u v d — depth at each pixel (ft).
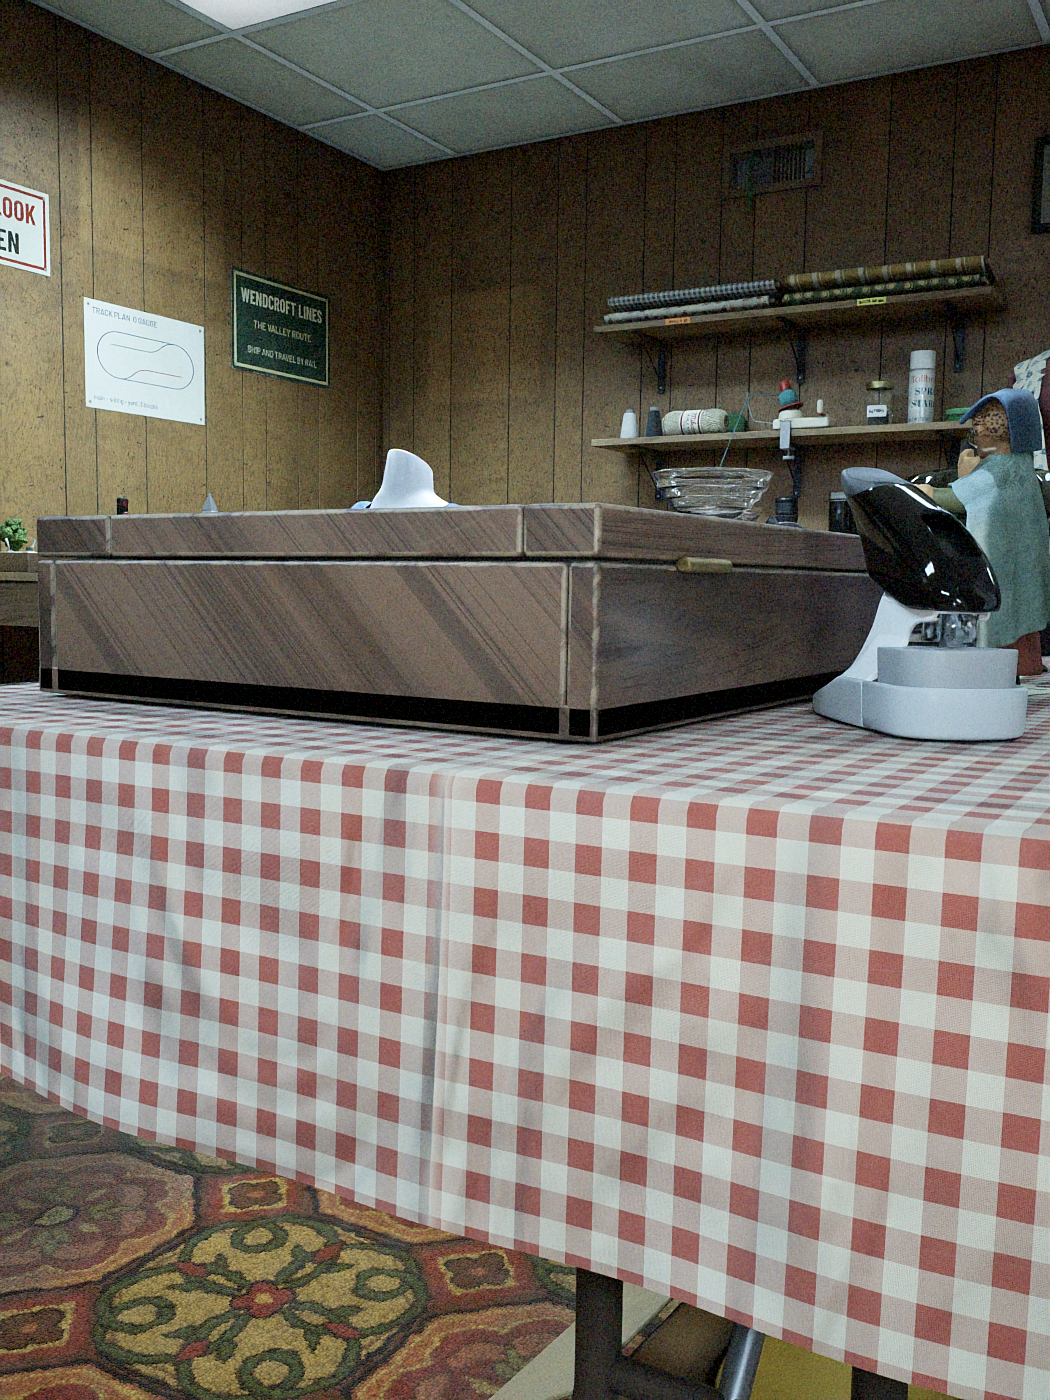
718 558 1.603
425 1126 1.199
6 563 8.073
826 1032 0.991
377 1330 4.354
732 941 1.032
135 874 1.382
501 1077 1.155
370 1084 1.232
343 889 1.239
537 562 1.382
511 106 12.173
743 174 12.161
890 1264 0.963
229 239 12.127
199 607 1.668
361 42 10.767
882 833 0.964
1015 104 10.748
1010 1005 0.920
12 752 1.484
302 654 1.575
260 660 1.615
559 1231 1.136
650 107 12.144
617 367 12.837
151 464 11.454
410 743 1.385
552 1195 1.137
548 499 13.365
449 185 13.691
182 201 11.582
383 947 1.216
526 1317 4.443
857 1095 0.978
